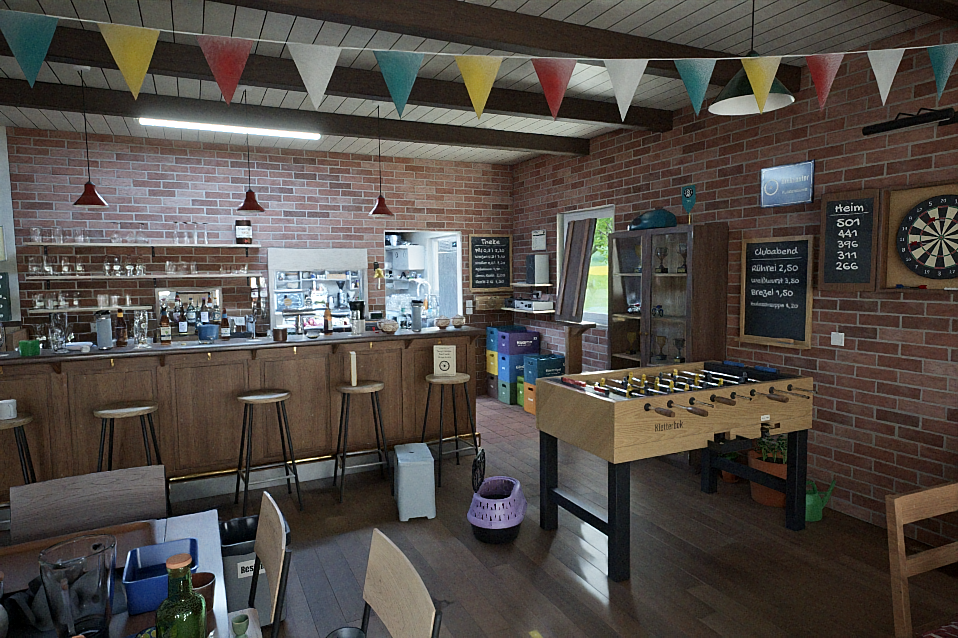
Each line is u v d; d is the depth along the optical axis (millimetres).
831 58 2406
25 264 5512
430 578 3114
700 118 4795
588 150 6106
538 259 6780
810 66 2390
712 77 3683
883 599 2893
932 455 3404
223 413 4305
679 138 5006
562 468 4792
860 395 3748
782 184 4154
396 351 4840
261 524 2057
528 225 7295
